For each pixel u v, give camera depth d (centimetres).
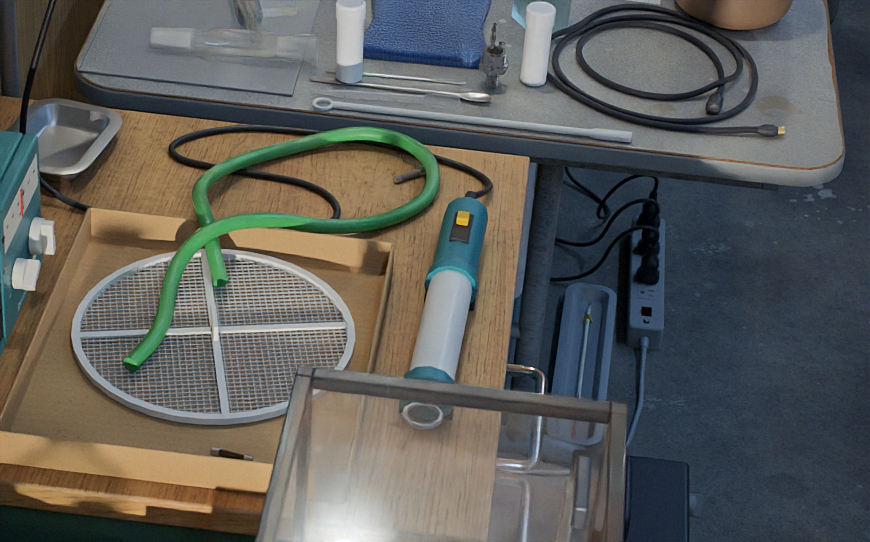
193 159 187.5
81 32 231.2
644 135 202.6
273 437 157.4
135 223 176.1
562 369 289.8
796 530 269.2
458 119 201.5
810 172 200.2
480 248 175.9
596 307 305.4
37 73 213.0
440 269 170.7
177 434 156.9
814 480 277.6
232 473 151.5
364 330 169.2
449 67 210.5
